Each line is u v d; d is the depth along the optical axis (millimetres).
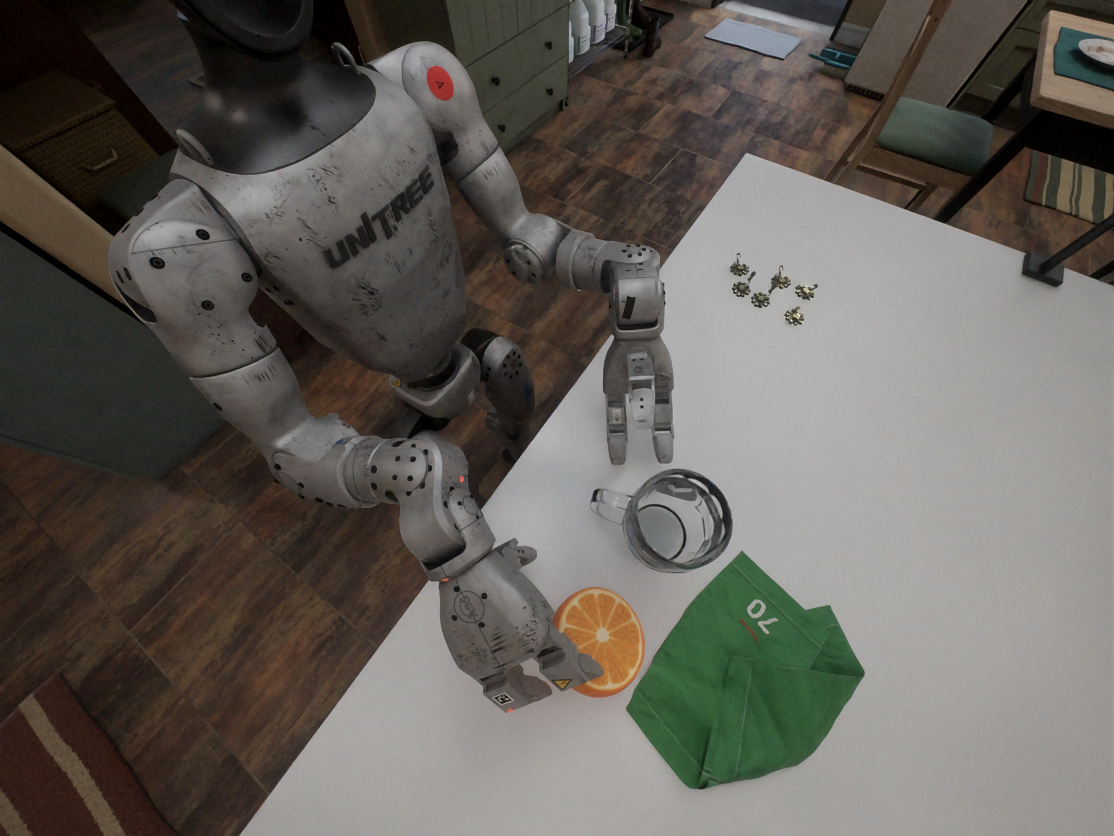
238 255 276
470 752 390
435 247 398
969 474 522
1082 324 638
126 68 2588
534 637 281
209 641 1108
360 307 361
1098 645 432
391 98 322
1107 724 400
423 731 398
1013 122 2286
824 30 2865
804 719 382
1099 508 502
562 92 2219
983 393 578
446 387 605
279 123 269
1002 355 609
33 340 904
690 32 2829
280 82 264
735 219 747
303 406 360
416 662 425
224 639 1110
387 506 1283
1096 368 599
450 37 1511
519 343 1577
